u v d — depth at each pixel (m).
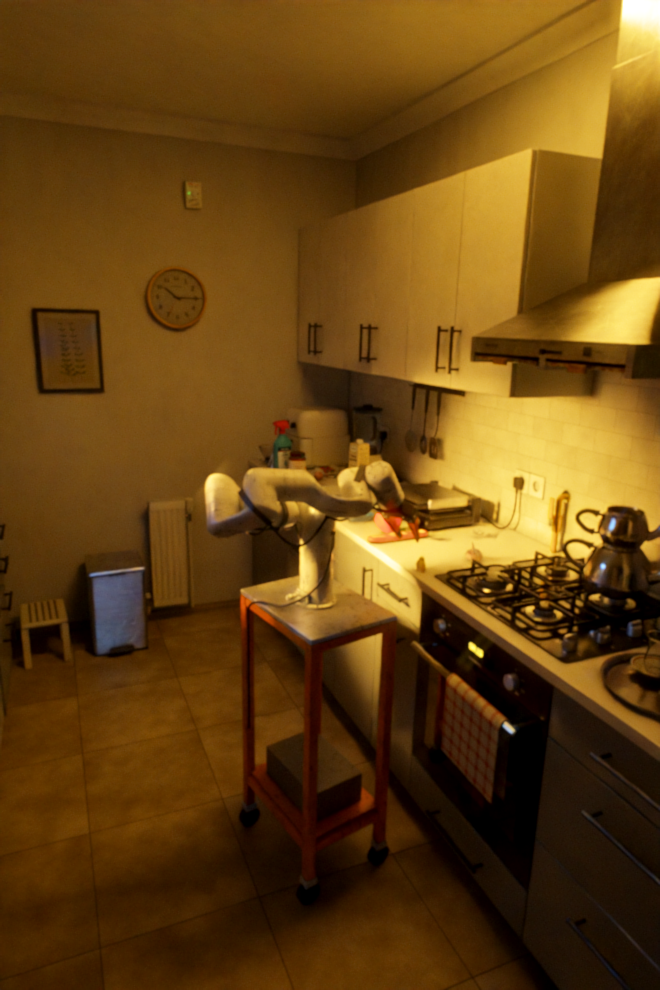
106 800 2.344
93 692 3.020
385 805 2.035
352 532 2.487
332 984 1.711
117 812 2.289
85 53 2.422
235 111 3.048
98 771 2.493
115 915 1.893
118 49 2.378
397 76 2.572
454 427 2.887
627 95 1.643
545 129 2.249
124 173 3.154
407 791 2.274
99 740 2.677
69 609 3.563
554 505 2.343
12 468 3.281
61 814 2.273
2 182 2.973
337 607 1.916
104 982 1.702
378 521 2.428
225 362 3.563
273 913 1.912
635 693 1.420
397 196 2.547
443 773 2.038
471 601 1.878
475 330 2.154
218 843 2.163
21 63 2.532
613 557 1.806
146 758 2.574
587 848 1.475
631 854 1.308
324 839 1.920
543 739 1.586
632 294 1.596
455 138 2.726
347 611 1.891
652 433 1.936
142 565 3.329
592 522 2.182
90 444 3.397
